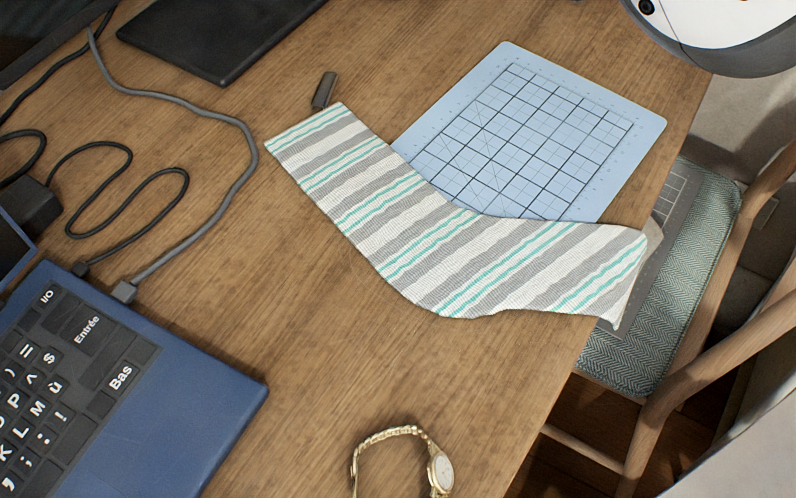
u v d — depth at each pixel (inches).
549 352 18.84
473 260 20.27
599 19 27.05
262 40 26.01
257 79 25.43
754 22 8.10
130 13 28.27
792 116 35.86
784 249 43.04
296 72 25.57
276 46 26.49
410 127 23.58
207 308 19.93
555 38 26.36
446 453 17.33
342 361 18.88
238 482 17.01
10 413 17.50
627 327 31.52
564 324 19.31
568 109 23.92
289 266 20.68
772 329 22.27
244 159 23.16
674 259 33.74
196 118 24.37
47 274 20.06
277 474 17.12
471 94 24.43
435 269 20.22
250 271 20.62
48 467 16.60
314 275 20.48
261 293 20.18
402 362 18.82
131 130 24.18
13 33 19.35
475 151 22.88
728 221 35.30
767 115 36.83
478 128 23.47
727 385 48.46
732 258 35.01
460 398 18.17
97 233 21.60
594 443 46.54
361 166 22.46
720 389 48.31
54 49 21.01
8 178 22.82
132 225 21.73
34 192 21.25
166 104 24.86
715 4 8.19
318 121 23.84
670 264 33.58
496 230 20.85
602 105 24.01
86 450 16.92
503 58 25.51
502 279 19.88
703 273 33.39
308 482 16.99
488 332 19.25
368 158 22.65
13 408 17.54
